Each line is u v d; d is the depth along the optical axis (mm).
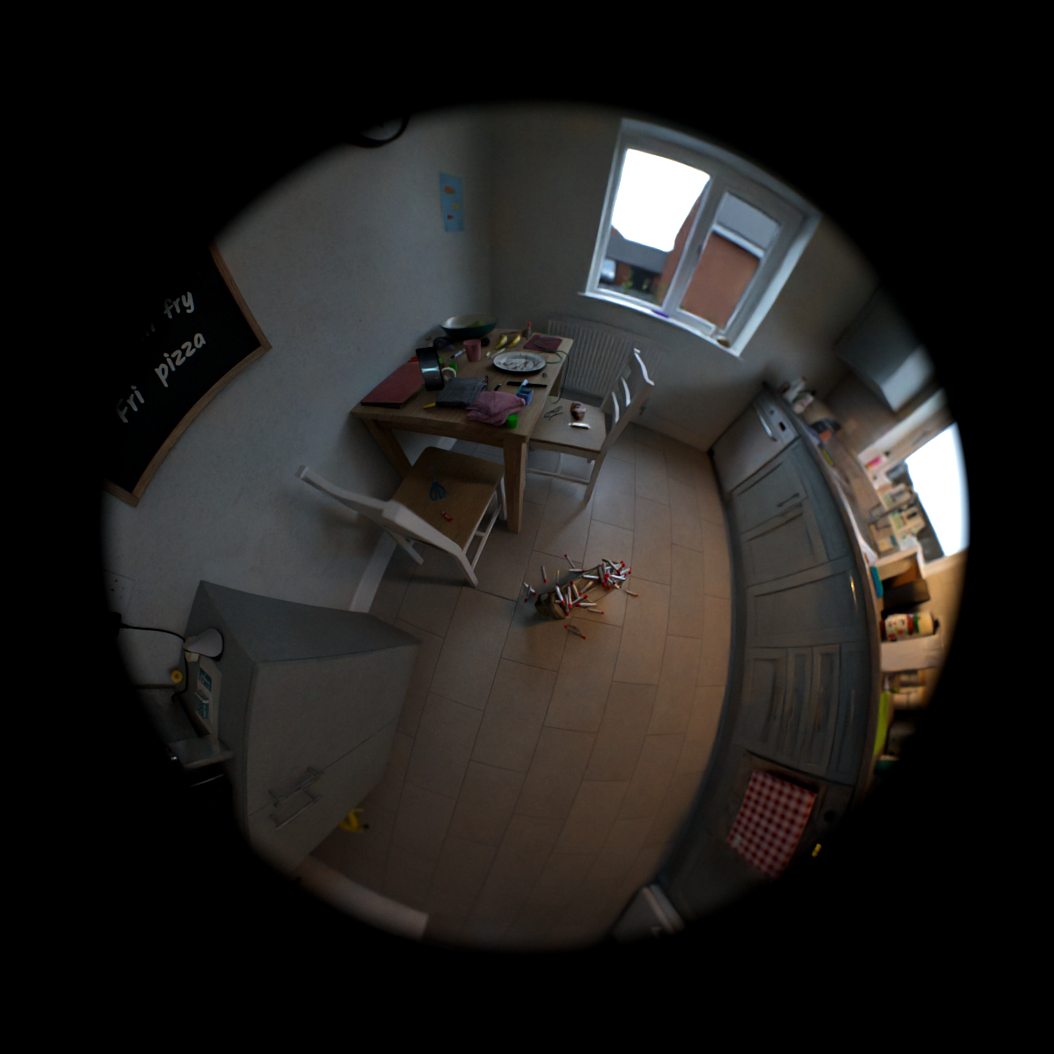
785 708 449
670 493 1461
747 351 842
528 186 368
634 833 474
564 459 1495
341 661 374
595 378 1468
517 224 596
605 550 1228
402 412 563
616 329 1078
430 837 422
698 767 657
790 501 789
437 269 577
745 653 842
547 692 889
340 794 253
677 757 707
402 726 732
